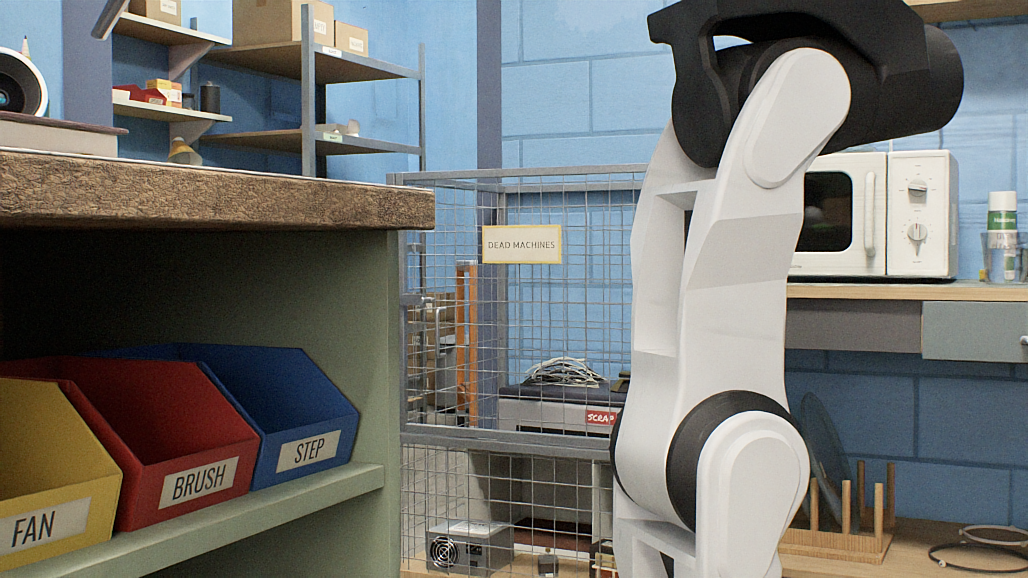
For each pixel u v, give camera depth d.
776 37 1.119
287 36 4.301
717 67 0.993
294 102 5.069
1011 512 2.373
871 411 2.493
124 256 1.001
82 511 0.630
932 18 2.363
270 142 4.573
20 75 0.844
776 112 0.950
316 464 0.850
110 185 0.571
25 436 0.689
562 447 2.190
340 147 4.805
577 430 2.417
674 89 1.050
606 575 2.229
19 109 0.842
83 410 0.686
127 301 1.001
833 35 1.074
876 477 2.491
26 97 0.848
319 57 4.483
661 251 1.061
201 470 0.722
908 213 2.027
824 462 2.543
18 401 0.692
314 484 0.811
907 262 2.031
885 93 1.031
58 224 0.665
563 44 2.796
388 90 5.817
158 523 0.696
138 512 0.676
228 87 4.647
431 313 5.690
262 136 4.330
